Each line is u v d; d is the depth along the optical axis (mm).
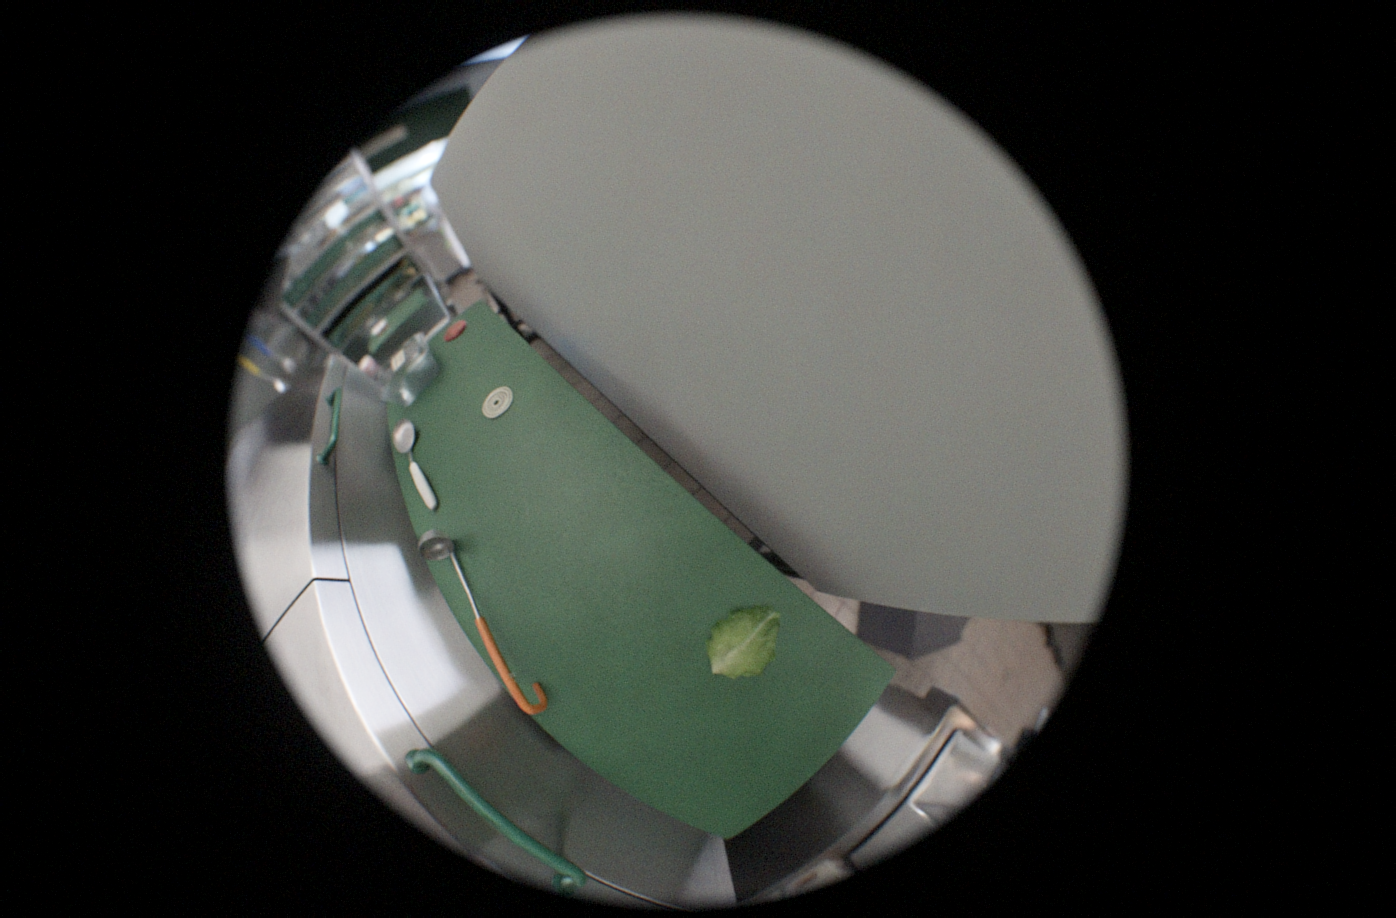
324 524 109
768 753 167
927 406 81
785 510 274
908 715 243
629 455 308
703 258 118
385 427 322
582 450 310
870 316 78
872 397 105
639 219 119
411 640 140
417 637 150
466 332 414
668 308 176
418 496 274
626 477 298
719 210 86
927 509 111
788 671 213
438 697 115
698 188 81
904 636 638
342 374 223
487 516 272
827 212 58
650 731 183
